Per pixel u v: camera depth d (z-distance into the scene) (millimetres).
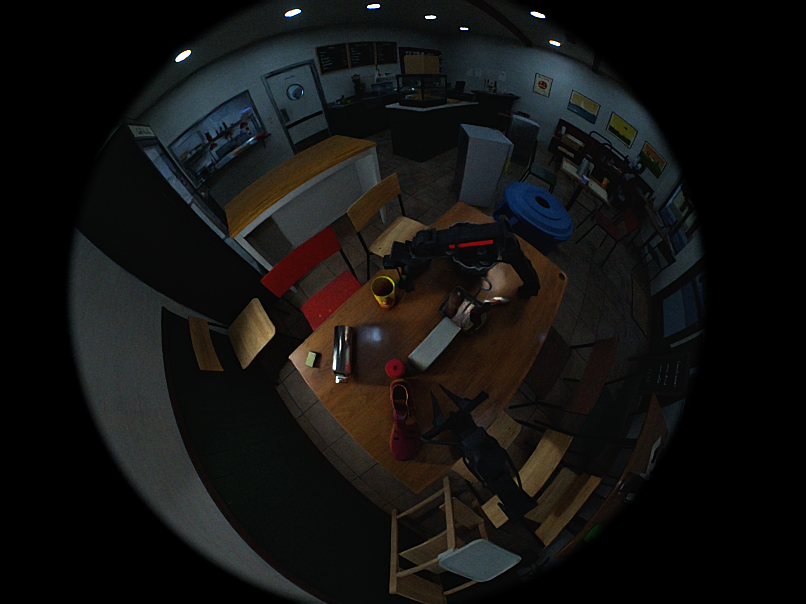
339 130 3050
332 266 1794
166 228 555
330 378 646
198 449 352
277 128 2312
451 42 1874
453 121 2180
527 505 182
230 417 685
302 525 385
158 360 448
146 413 222
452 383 591
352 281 1157
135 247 406
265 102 1749
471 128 1321
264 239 1391
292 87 2651
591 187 1014
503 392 545
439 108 1761
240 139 4683
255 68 1074
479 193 1760
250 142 2226
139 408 200
